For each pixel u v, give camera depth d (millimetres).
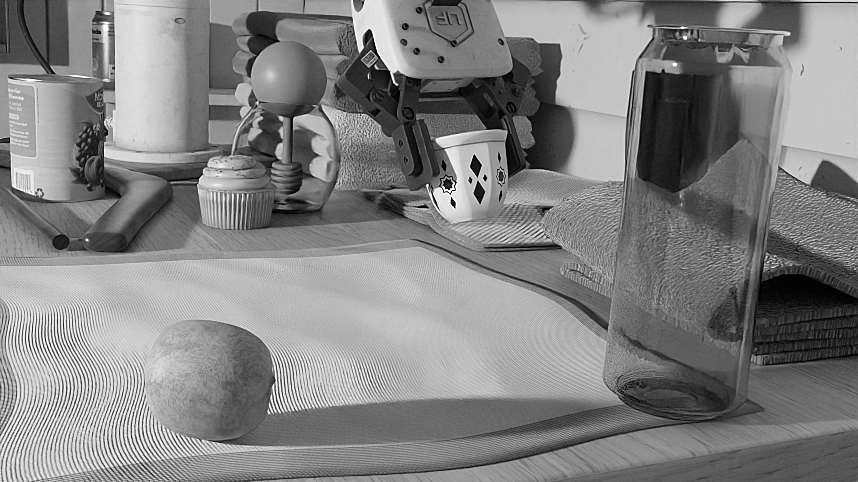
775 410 464
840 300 555
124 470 362
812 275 522
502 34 704
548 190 953
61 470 360
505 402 450
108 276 618
